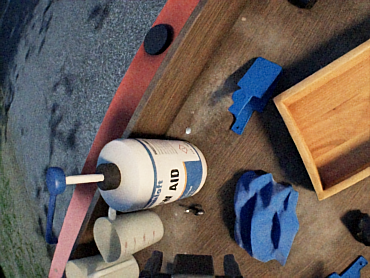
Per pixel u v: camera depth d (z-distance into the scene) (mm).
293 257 330
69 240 895
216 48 424
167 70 379
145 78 638
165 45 589
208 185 427
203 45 394
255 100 377
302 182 332
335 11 293
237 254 387
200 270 158
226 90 412
